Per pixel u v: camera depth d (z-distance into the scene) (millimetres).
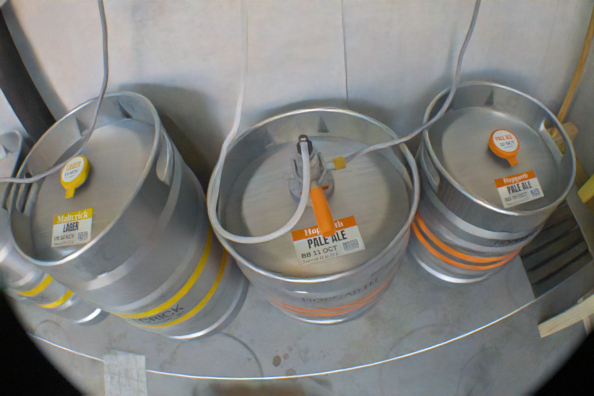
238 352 640
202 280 545
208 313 585
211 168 838
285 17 573
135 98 547
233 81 658
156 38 555
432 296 692
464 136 600
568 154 488
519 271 674
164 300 467
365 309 653
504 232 465
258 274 441
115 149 500
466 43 548
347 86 710
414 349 597
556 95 827
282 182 574
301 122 668
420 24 614
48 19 450
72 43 509
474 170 538
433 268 672
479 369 508
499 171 522
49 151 523
